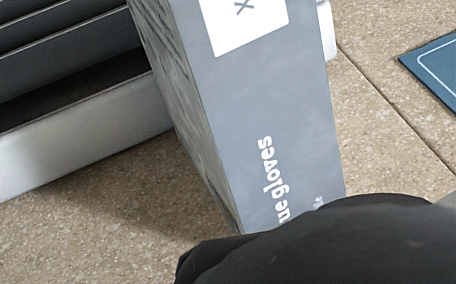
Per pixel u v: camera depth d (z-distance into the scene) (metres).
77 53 0.473
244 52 0.332
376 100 0.514
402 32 0.561
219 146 0.362
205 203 0.480
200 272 0.106
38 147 0.487
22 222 0.504
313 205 0.424
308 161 0.398
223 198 0.426
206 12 0.310
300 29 0.339
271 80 0.350
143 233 0.473
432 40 0.546
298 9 0.331
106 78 0.493
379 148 0.481
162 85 0.452
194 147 0.444
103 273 0.457
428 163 0.463
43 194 0.519
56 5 0.502
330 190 0.422
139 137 0.515
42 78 0.474
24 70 0.468
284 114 0.368
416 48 0.544
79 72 0.505
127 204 0.494
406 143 0.479
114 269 0.457
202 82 0.332
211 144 0.369
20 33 0.494
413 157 0.469
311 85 0.364
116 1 0.504
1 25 0.501
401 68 0.532
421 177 0.456
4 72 0.466
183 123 0.440
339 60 0.553
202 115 0.352
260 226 0.414
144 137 0.517
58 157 0.499
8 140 0.476
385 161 0.472
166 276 0.445
